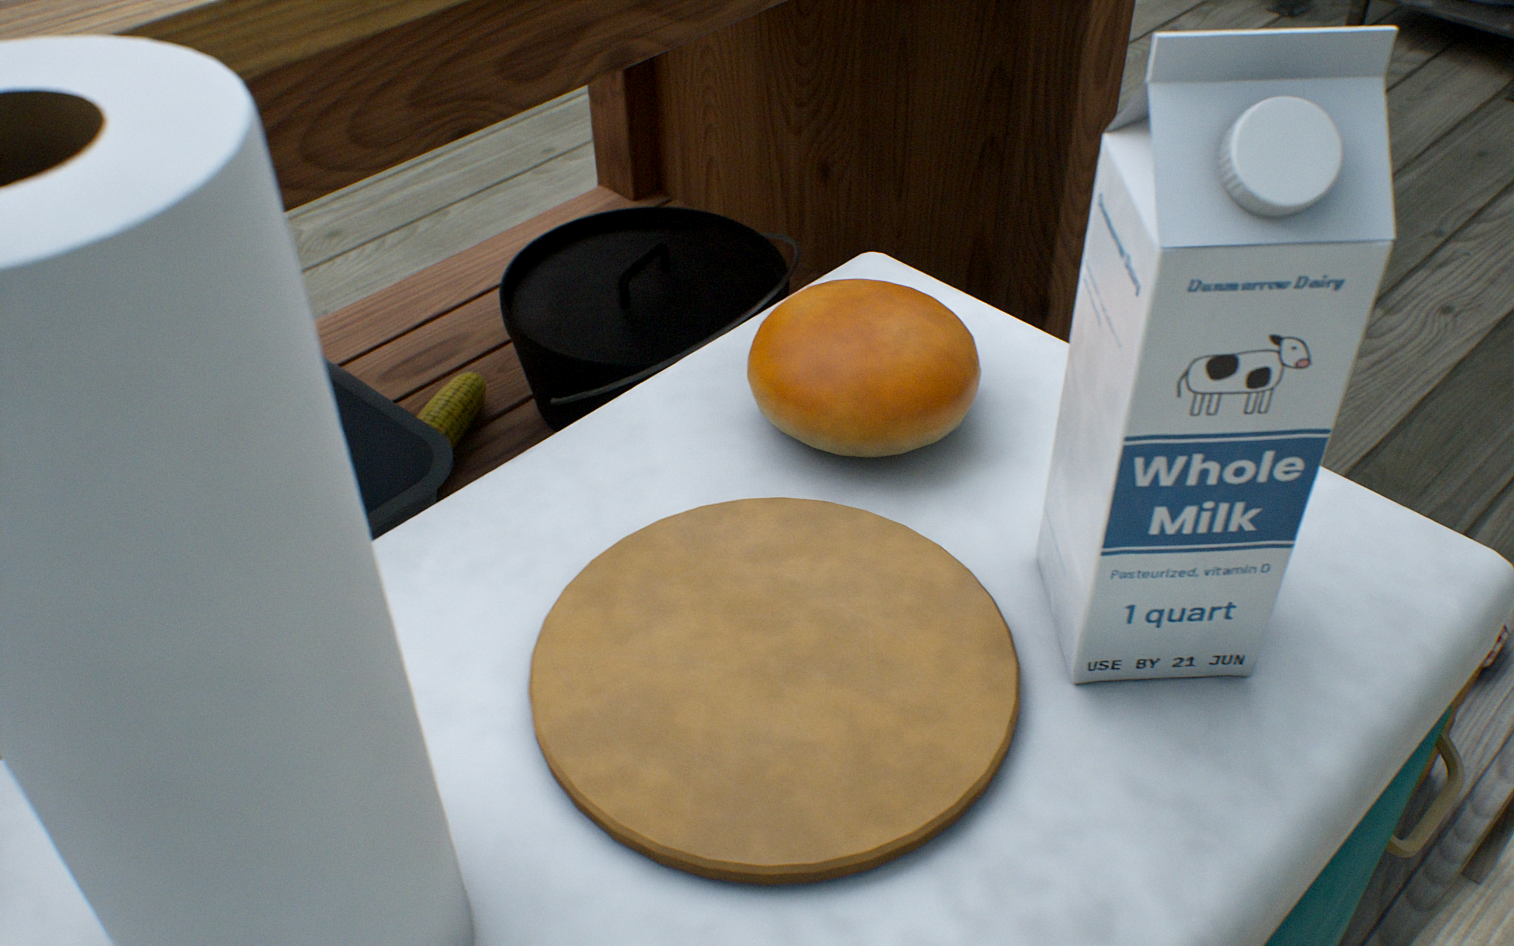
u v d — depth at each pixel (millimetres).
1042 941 436
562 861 460
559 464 612
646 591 539
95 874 327
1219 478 450
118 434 245
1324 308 409
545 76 757
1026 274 1291
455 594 553
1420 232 2036
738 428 630
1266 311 408
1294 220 394
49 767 297
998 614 528
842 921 442
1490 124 2287
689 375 660
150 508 257
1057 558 525
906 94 1347
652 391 651
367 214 2100
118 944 355
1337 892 579
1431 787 936
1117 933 438
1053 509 528
